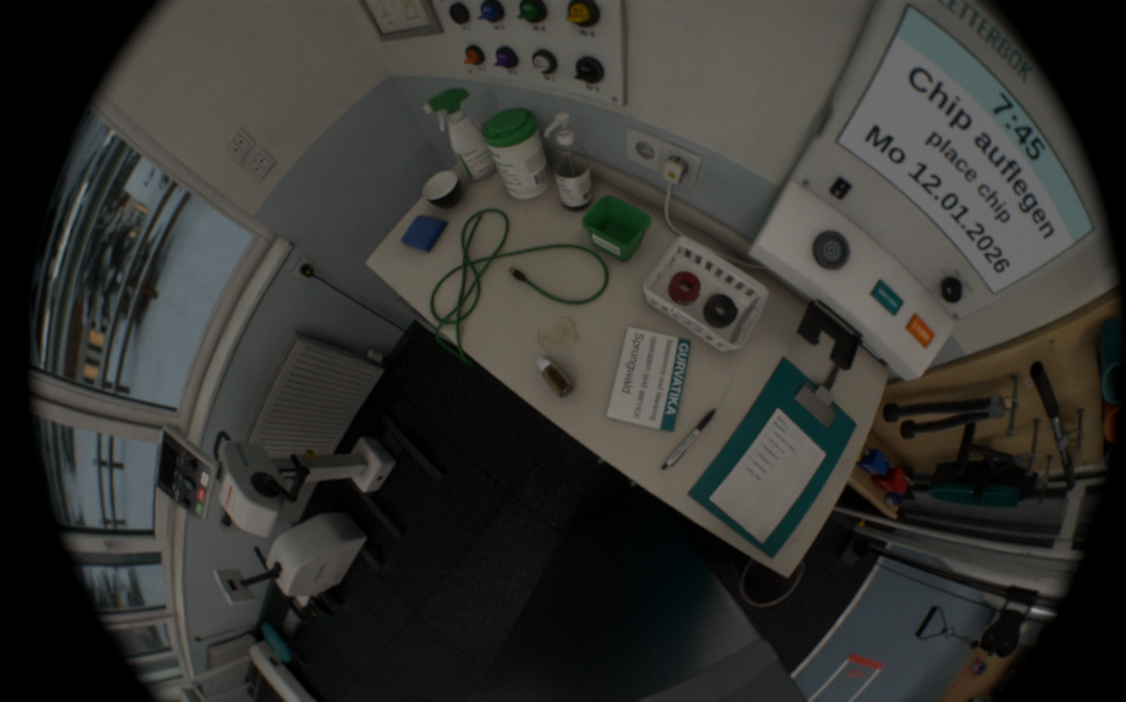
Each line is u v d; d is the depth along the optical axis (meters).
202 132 0.298
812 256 0.337
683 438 0.522
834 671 0.827
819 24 0.151
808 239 0.332
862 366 0.504
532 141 0.541
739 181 0.454
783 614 1.044
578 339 0.588
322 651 1.155
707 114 0.377
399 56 0.577
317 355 1.041
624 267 0.615
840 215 0.299
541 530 1.321
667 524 0.749
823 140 0.238
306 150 0.638
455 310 0.624
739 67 0.273
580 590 0.594
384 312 1.384
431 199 0.646
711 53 0.278
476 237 0.677
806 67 0.212
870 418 0.475
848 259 0.312
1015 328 0.167
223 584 0.515
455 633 1.199
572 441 1.413
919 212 0.201
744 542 0.458
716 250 0.603
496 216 0.686
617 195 0.663
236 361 0.761
